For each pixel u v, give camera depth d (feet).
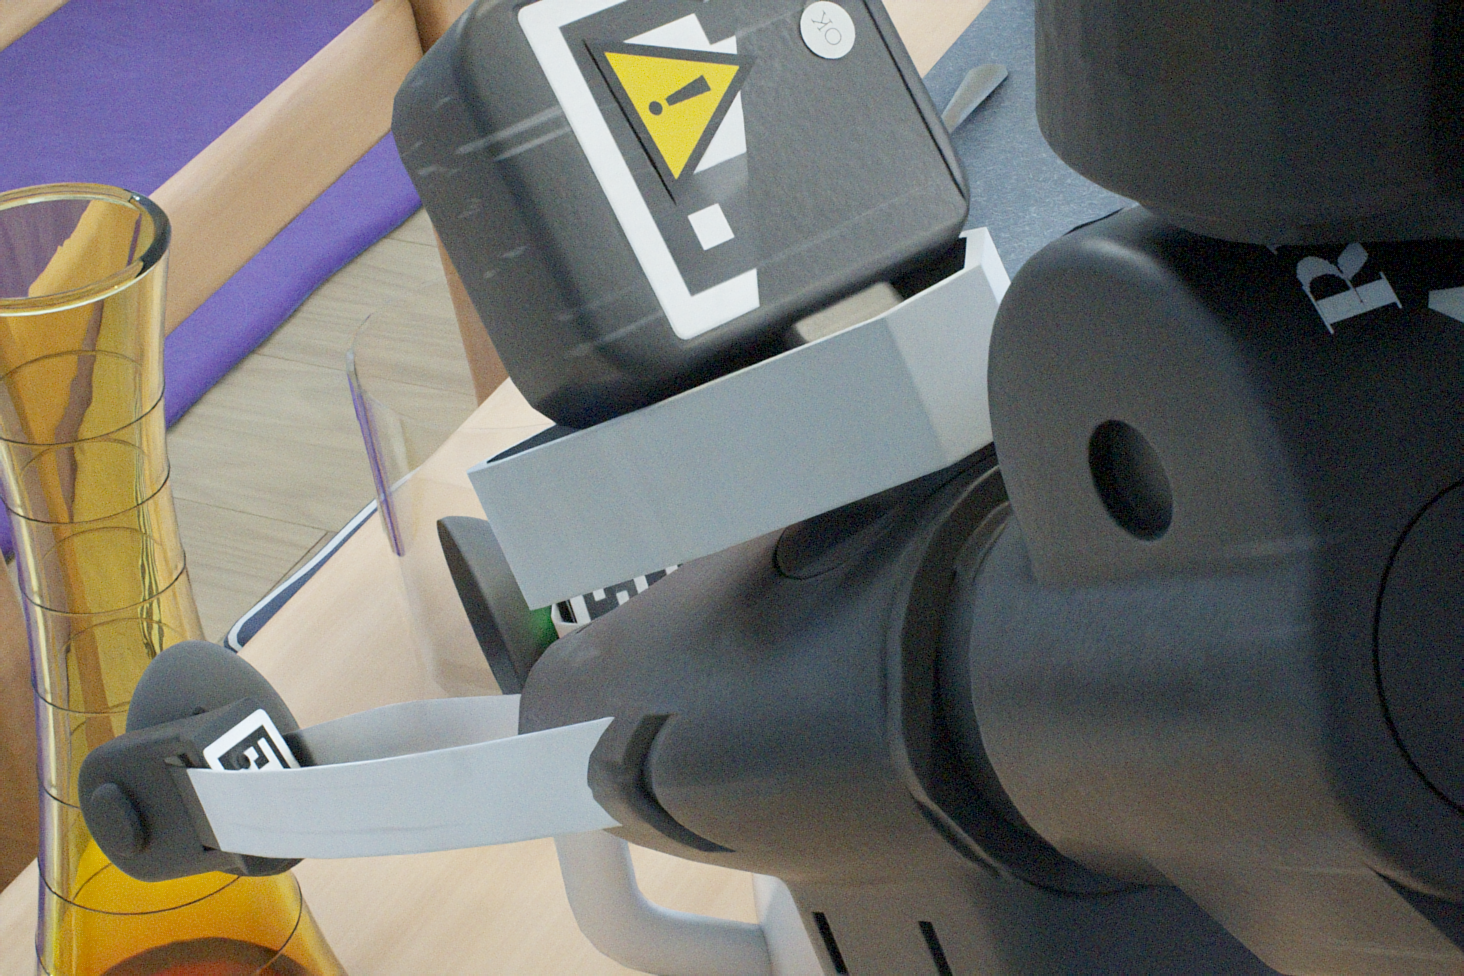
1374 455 0.963
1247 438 0.956
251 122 4.303
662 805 1.256
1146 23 0.911
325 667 2.755
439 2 4.603
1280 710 0.962
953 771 1.147
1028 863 1.158
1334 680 0.951
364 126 4.511
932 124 1.252
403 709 1.615
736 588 1.248
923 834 1.159
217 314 8.358
